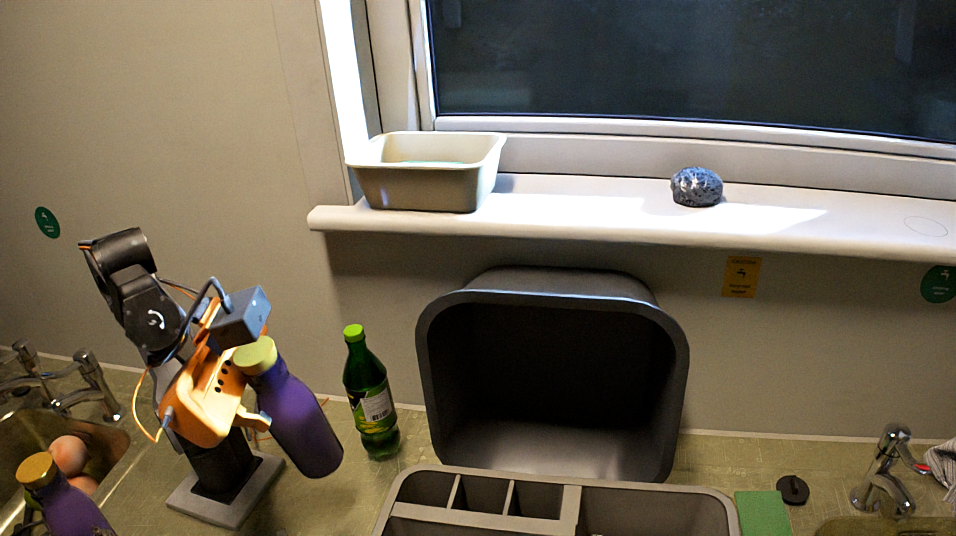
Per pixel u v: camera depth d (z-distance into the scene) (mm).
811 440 866
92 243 565
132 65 703
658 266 754
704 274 749
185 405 545
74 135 779
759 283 743
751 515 720
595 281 720
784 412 854
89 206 851
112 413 925
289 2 628
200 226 835
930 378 778
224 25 658
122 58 698
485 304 821
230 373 626
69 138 783
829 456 836
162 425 528
